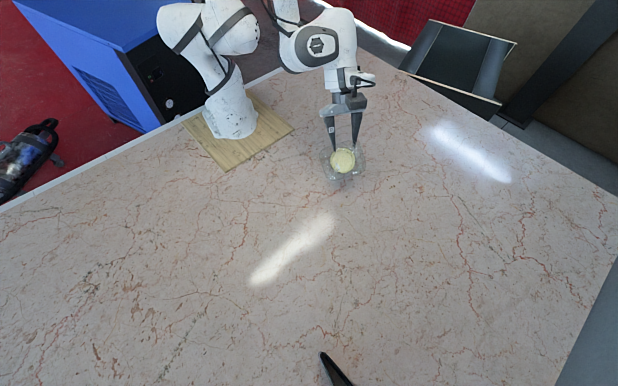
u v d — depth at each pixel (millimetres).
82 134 2096
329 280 687
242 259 711
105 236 736
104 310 638
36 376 567
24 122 2150
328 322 635
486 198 830
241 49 664
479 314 652
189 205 793
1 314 628
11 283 666
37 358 584
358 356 600
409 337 622
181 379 570
